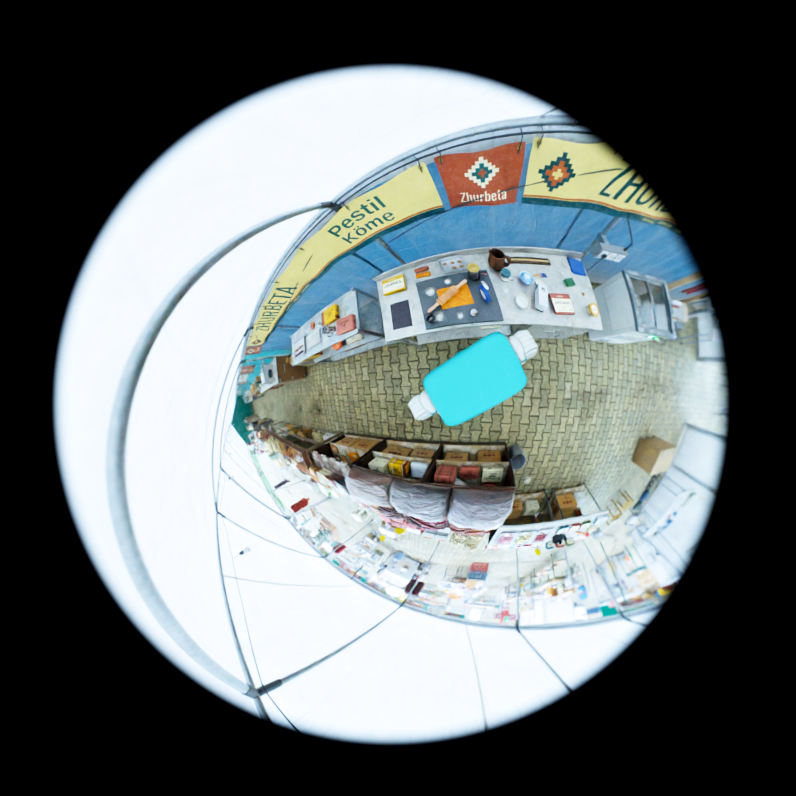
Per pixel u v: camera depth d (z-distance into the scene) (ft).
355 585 4.102
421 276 2.907
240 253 0.449
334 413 10.243
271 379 8.908
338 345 5.996
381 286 3.573
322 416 11.184
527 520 4.241
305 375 10.755
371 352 7.578
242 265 0.682
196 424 0.989
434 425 6.806
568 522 1.629
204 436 1.352
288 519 9.704
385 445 7.832
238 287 1.003
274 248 1.083
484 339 1.475
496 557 5.912
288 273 2.423
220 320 1.024
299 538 7.254
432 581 11.832
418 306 3.275
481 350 1.504
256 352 7.471
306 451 7.642
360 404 8.769
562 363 3.077
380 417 8.251
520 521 4.474
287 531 6.828
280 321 5.590
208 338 0.880
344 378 8.980
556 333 2.207
